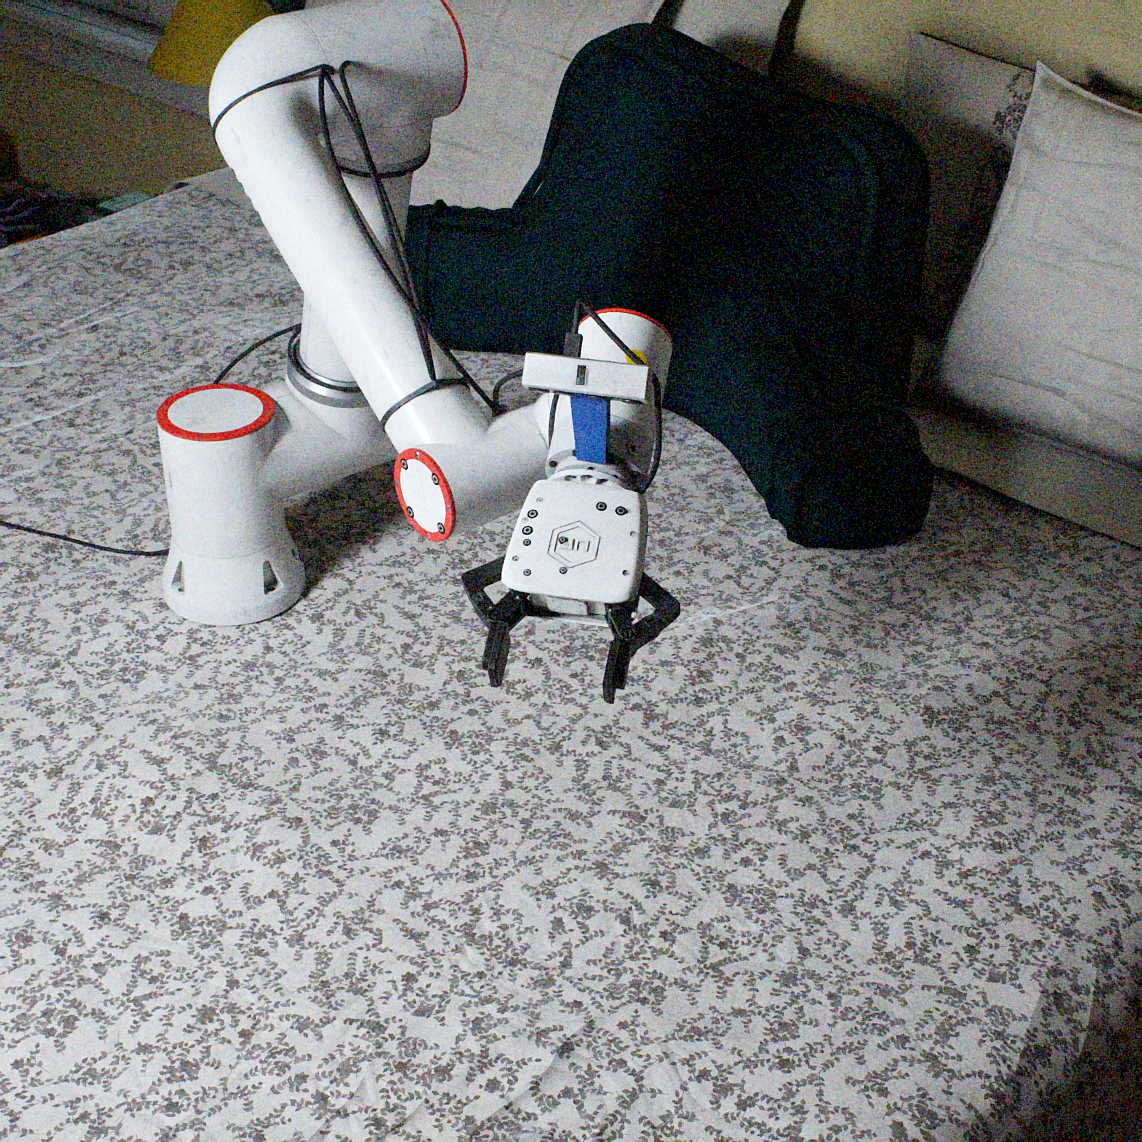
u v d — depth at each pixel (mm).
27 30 3796
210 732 1690
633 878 1540
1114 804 1641
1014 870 1562
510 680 1785
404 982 1437
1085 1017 1444
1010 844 1585
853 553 1990
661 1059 1373
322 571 1933
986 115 2332
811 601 1906
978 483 2125
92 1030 1390
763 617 1866
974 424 2242
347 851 1569
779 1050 1381
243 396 1815
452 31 1586
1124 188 2071
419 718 1728
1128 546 2011
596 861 1558
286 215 1471
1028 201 2149
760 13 2525
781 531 2023
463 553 1976
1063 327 2102
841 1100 1340
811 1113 1329
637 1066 1367
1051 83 2200
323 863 1554
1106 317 2072
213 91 1509
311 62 1506
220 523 1794
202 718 1712
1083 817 1626
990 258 2186
